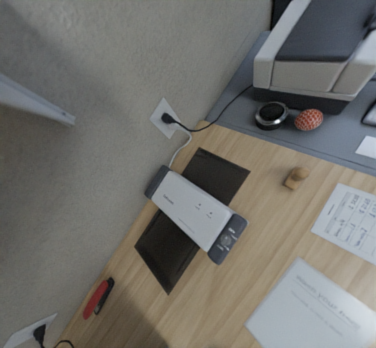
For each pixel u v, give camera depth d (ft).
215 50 1.585
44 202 1.082
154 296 1.584
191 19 1.218
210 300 1.328
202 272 1.426
